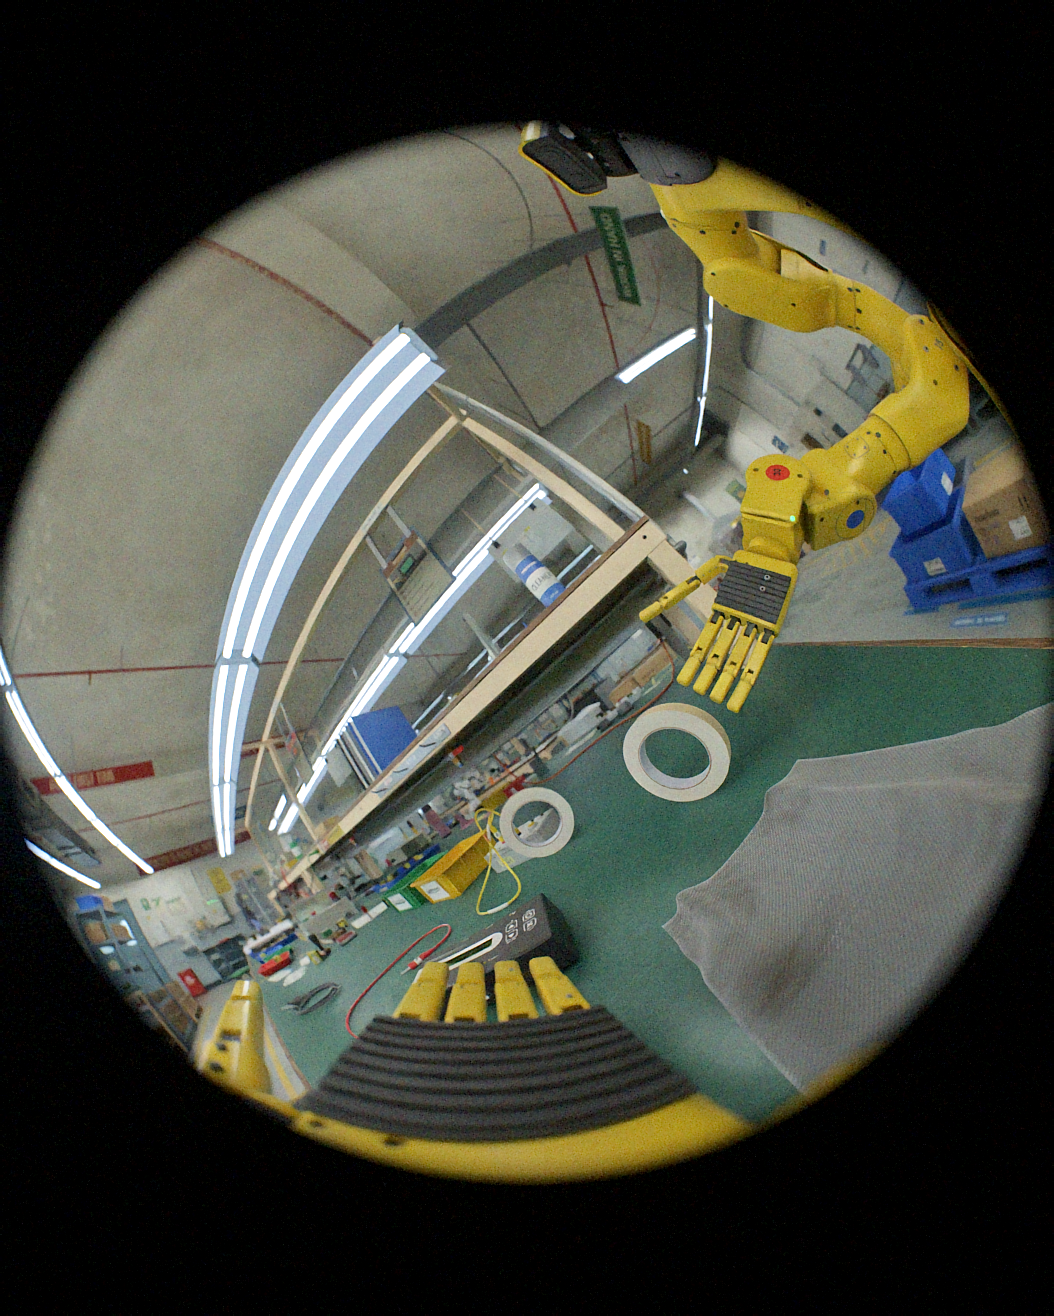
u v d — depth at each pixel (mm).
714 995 62
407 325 973
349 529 2410
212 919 2007
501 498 2161
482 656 5797
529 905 222
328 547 2383
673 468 4710
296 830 5392
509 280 870
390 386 513
